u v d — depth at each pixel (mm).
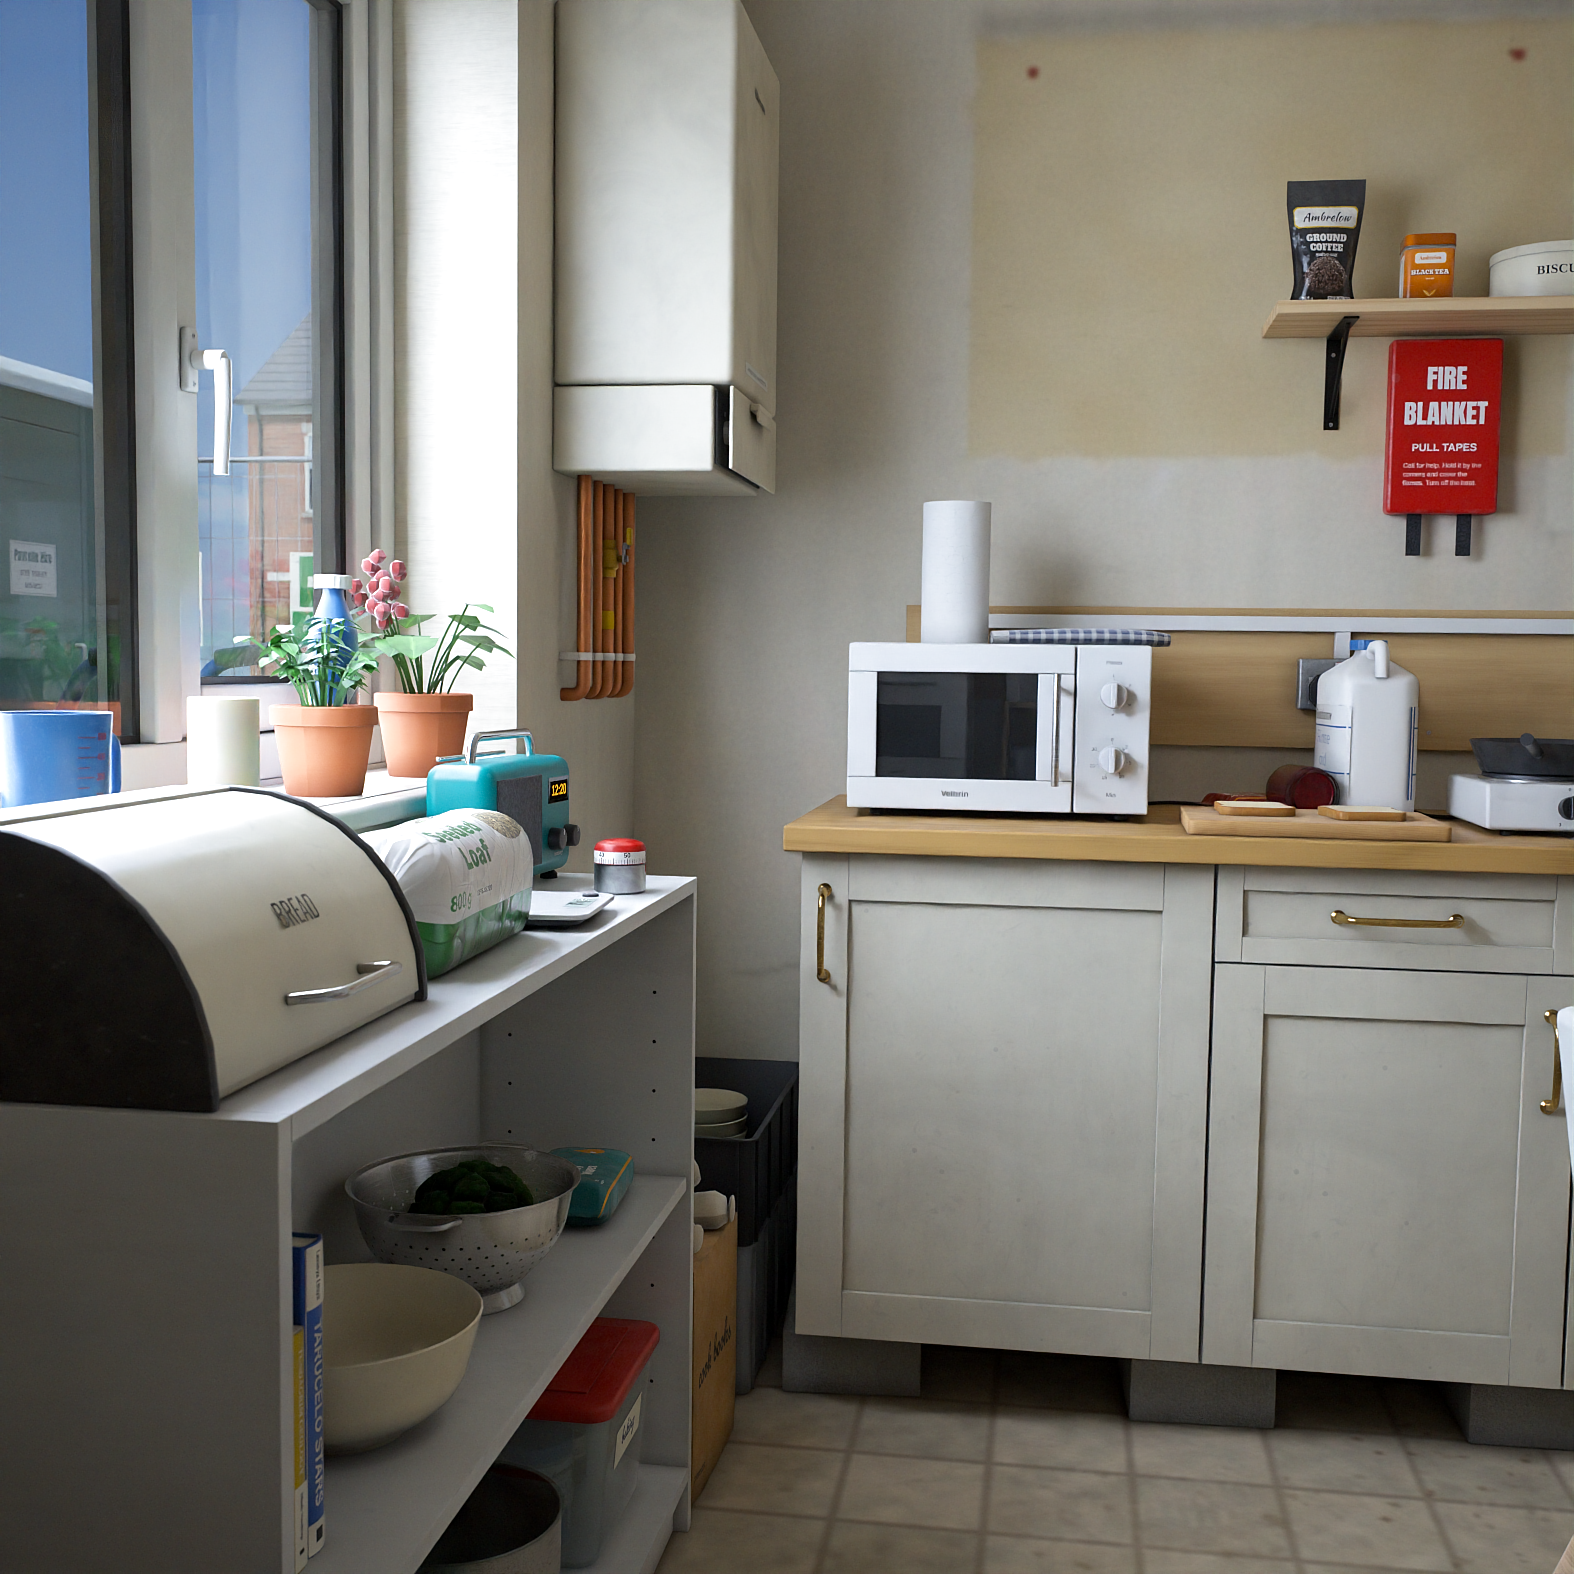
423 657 2499
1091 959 2503
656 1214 2064
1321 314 2750
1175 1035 2484
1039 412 3025
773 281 2900
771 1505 2328
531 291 2504
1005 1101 2537
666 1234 2227
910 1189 2568
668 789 3176
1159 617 2992
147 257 1806
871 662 2656
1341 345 2941
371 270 2407
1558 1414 2521
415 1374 1400
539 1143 2244
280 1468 1038
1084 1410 2638
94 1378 1052
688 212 2563
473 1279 1705
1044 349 3016
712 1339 2407
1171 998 2481
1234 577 2996
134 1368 1048
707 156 2553
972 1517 2303
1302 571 2978
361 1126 1864
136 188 1802
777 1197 2891
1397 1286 2471
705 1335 2360
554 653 2664
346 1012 1241
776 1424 2575
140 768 1811
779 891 3159
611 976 2213
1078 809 2624
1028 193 3001
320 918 1241
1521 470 2912
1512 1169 2435
